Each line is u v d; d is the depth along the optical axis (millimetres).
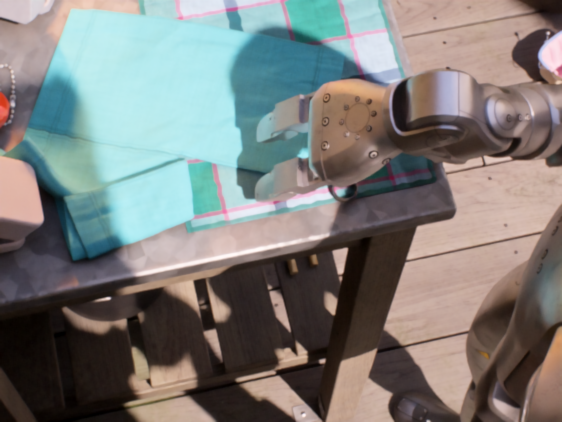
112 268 1036
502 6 2201
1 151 1057
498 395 1097
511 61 2151
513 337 876
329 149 954
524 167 2060
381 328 1445
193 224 1056
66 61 1121
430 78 892
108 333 1646
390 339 1919
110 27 1138
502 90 969
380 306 1363
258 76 1120
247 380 1892
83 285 1029
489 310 1294
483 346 1352
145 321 1655
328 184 978
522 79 2136
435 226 2007
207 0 1157
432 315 1939
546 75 2109
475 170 2054
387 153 937
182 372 1626
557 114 972
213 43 1134
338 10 1157
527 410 754
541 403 747
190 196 1048
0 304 1020
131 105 1103
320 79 1121
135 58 1124
